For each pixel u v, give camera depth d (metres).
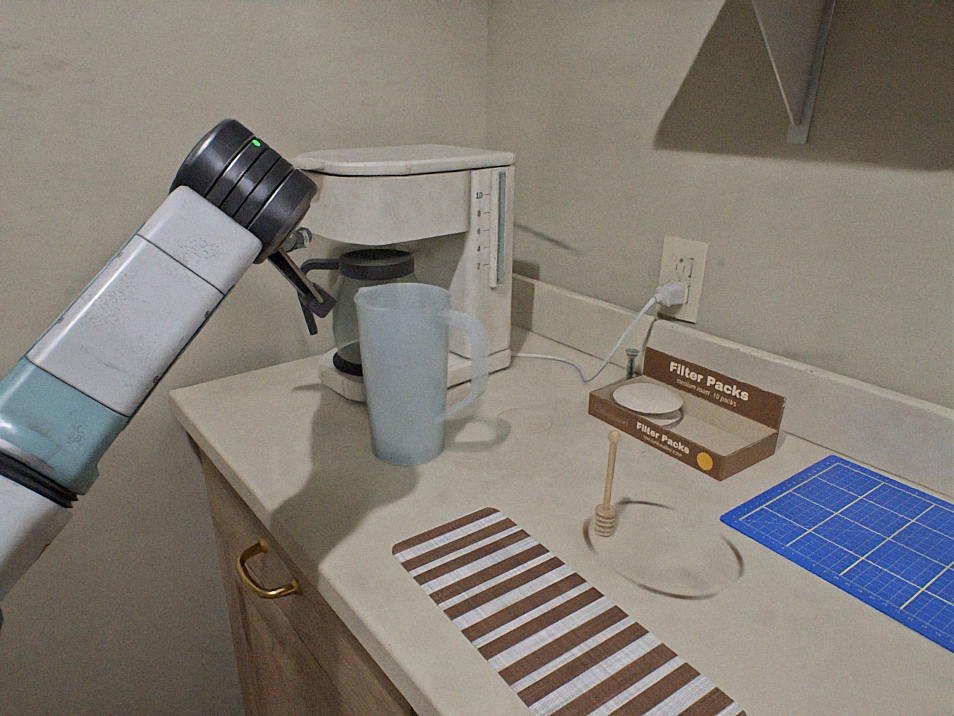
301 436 0.830
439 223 0.855
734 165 0.856
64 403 0.350
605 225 1.045
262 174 0.422
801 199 0.800
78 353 0.357
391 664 0.523
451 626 0.541
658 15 0.890
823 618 0.554
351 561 0.614
